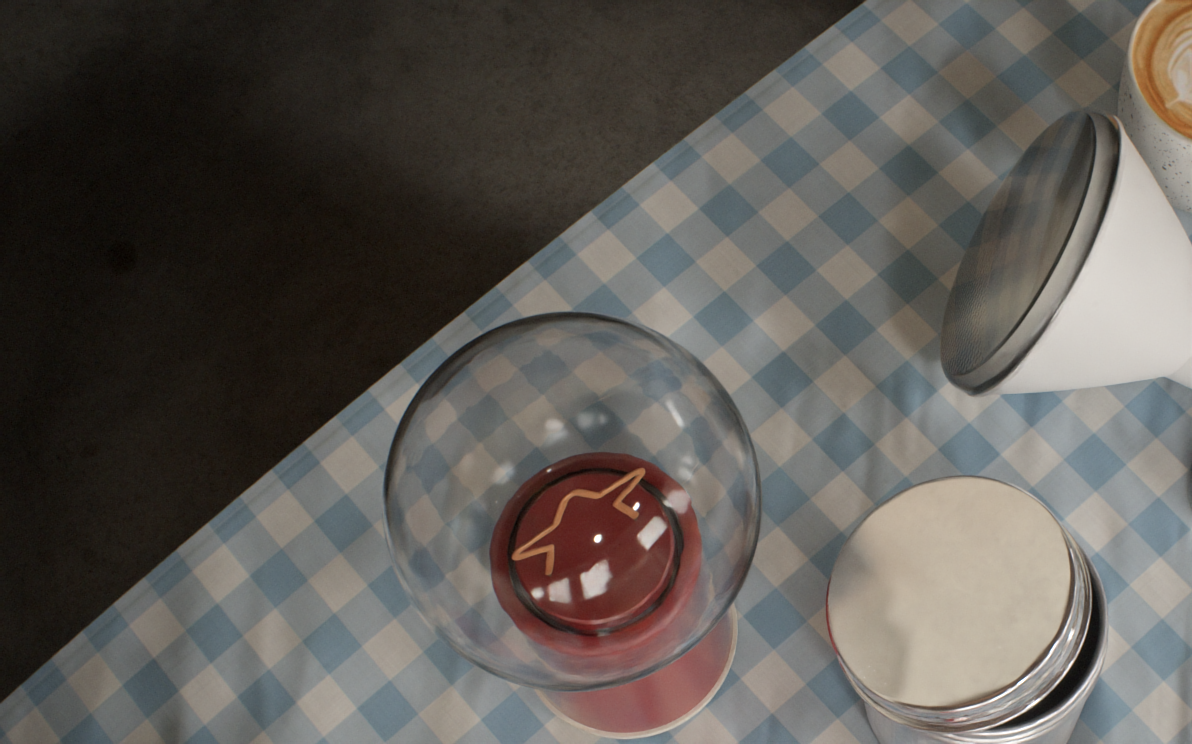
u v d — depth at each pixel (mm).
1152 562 778
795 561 779
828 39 849
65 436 1784
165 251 1840
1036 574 652
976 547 662
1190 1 778
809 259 818
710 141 834
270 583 778
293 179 1861
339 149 1870
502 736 759
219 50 1907
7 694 1711
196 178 1863
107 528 1757
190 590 777
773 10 1911
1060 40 849
